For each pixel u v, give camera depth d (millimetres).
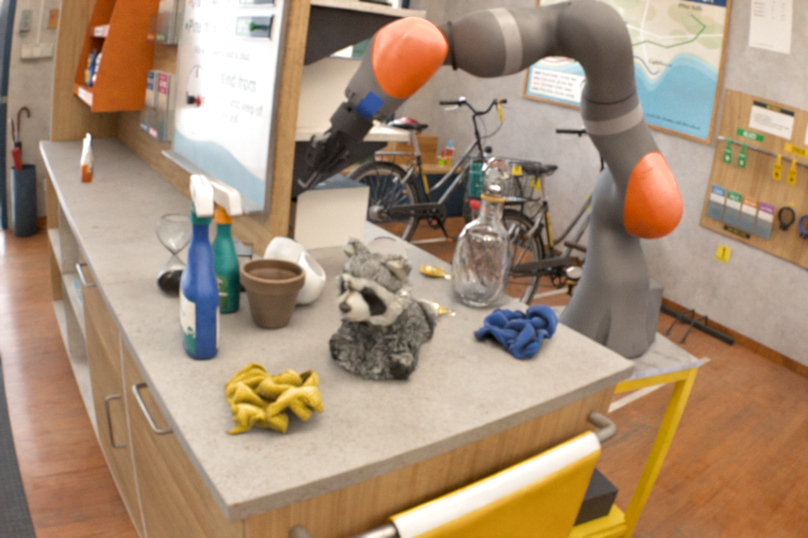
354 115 1114
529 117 4767
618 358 1131
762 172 3287
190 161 1701
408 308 943
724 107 3433
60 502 1627
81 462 1837
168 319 1045
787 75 3044
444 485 894
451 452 873
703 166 3637
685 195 3773
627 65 1146
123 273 1201
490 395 955
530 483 892
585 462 976
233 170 1443
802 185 3074
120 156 2231
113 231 1428
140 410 1120
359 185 1532
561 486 960
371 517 820
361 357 961
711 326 3698
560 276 3441
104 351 1401
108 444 1629
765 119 3213
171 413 791
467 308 1272
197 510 885
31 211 3662
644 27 3811
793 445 2439
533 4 4560
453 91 5419
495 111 5048
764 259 3358
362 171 3861
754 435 2522
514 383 1000
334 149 1142
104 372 1452
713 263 3659
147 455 1139
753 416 2692
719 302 3647
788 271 3228
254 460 730
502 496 857
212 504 808
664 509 2010
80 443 1929
